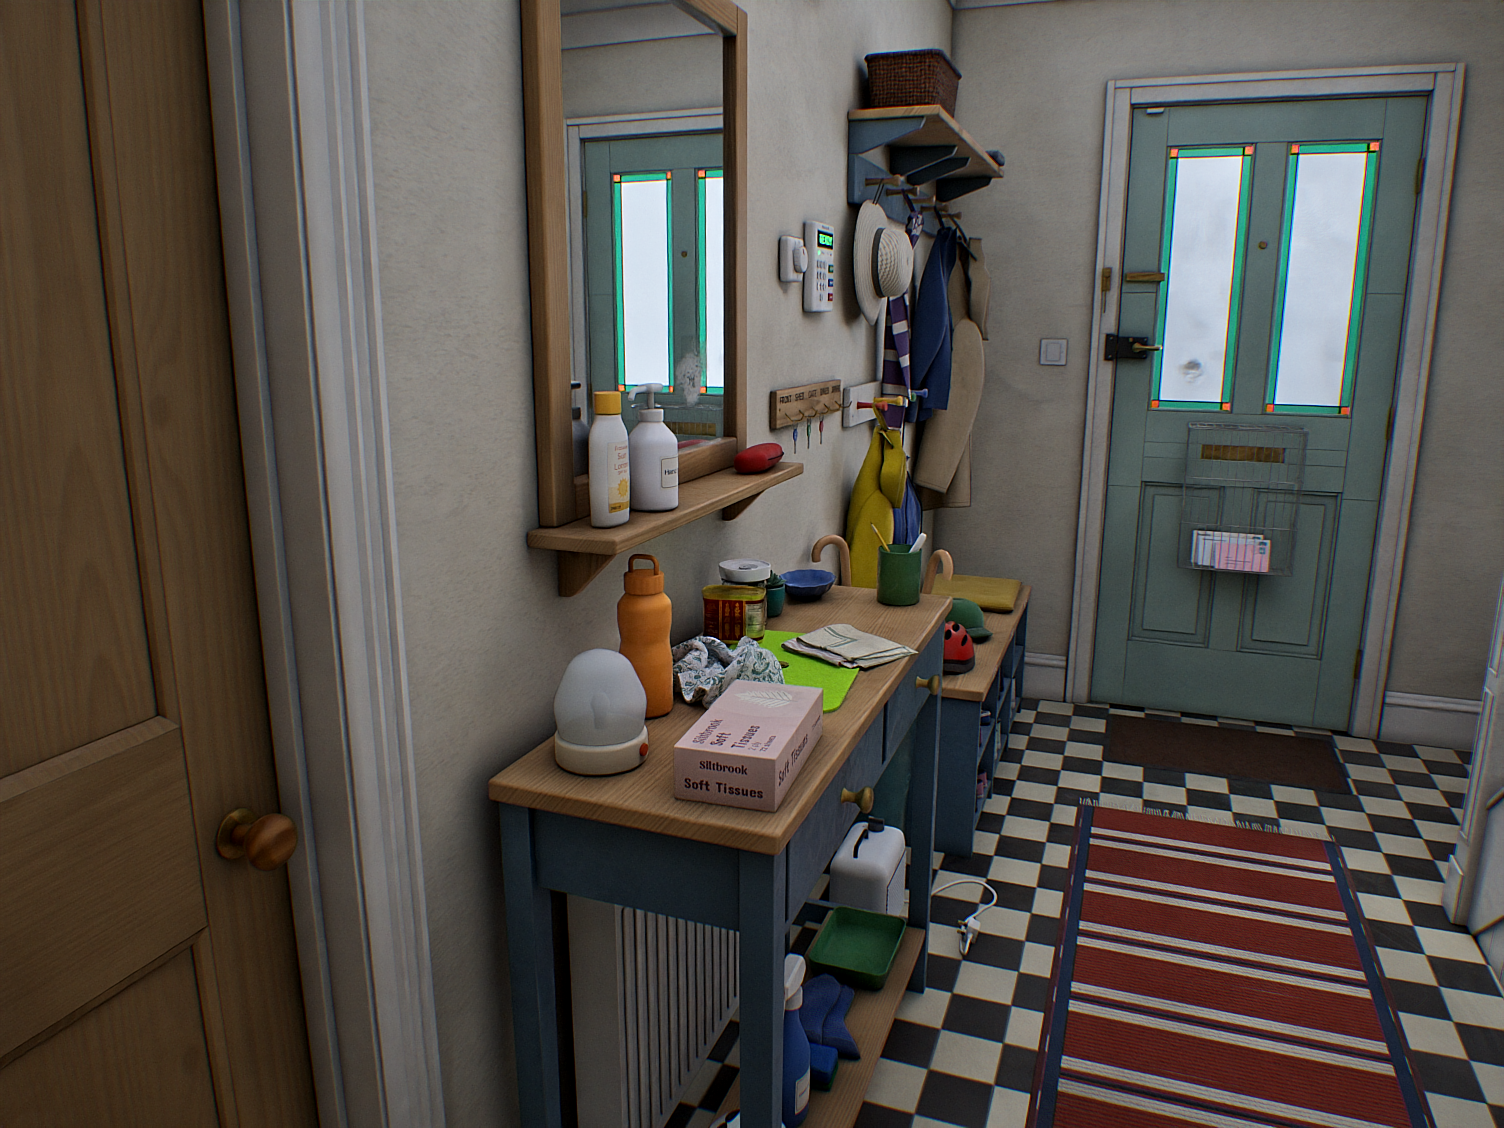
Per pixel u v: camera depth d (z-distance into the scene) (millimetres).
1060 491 3616
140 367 840
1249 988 2105
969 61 3433
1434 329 3109
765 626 1767
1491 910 2175
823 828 1243
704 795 1118
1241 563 3360
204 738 931
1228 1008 2041
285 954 1045
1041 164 3420
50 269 771
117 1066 877
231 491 939
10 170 735
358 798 1005
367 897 1028
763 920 1095
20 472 763
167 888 904
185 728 911
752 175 1856
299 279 893
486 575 1188
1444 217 3017
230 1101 990
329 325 914
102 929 845
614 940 1333
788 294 2091
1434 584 3250
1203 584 3520
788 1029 1527
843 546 2365
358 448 953
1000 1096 1822
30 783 780
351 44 895
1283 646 3466
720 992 1723
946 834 2663
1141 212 3342
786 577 1984
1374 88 3020
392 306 1002
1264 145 3175
